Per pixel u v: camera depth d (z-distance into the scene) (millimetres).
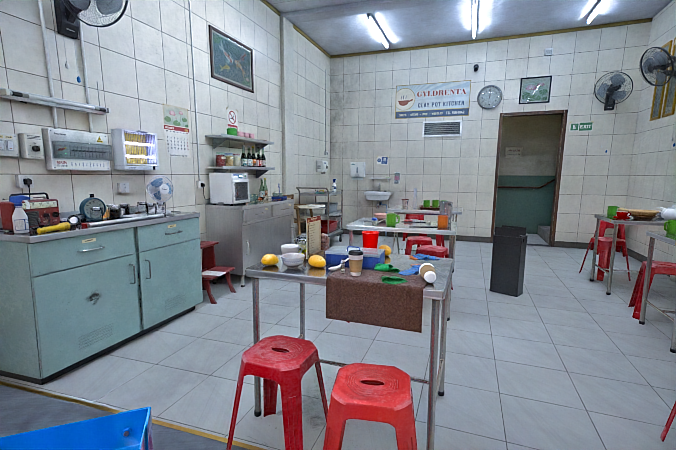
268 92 5049
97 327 2397
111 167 2924
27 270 2039
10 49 2289
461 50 6341
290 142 5599
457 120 6455
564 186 6115
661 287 4120
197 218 3198
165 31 3358
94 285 2360
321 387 1726
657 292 3944
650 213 3722
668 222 2885
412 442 1258
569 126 5985
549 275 4529
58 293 2162
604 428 1844
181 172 3616
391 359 2458
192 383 2177
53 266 2127
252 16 4610
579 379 2265
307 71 6173
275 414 1901
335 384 1355
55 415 1912
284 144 5459
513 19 5449
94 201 2575
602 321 3150
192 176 3760
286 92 5398
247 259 3974
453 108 6496
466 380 2226
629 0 4937
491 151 6393
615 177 5882
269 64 5036
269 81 5058
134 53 3074
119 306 2535
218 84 4066
